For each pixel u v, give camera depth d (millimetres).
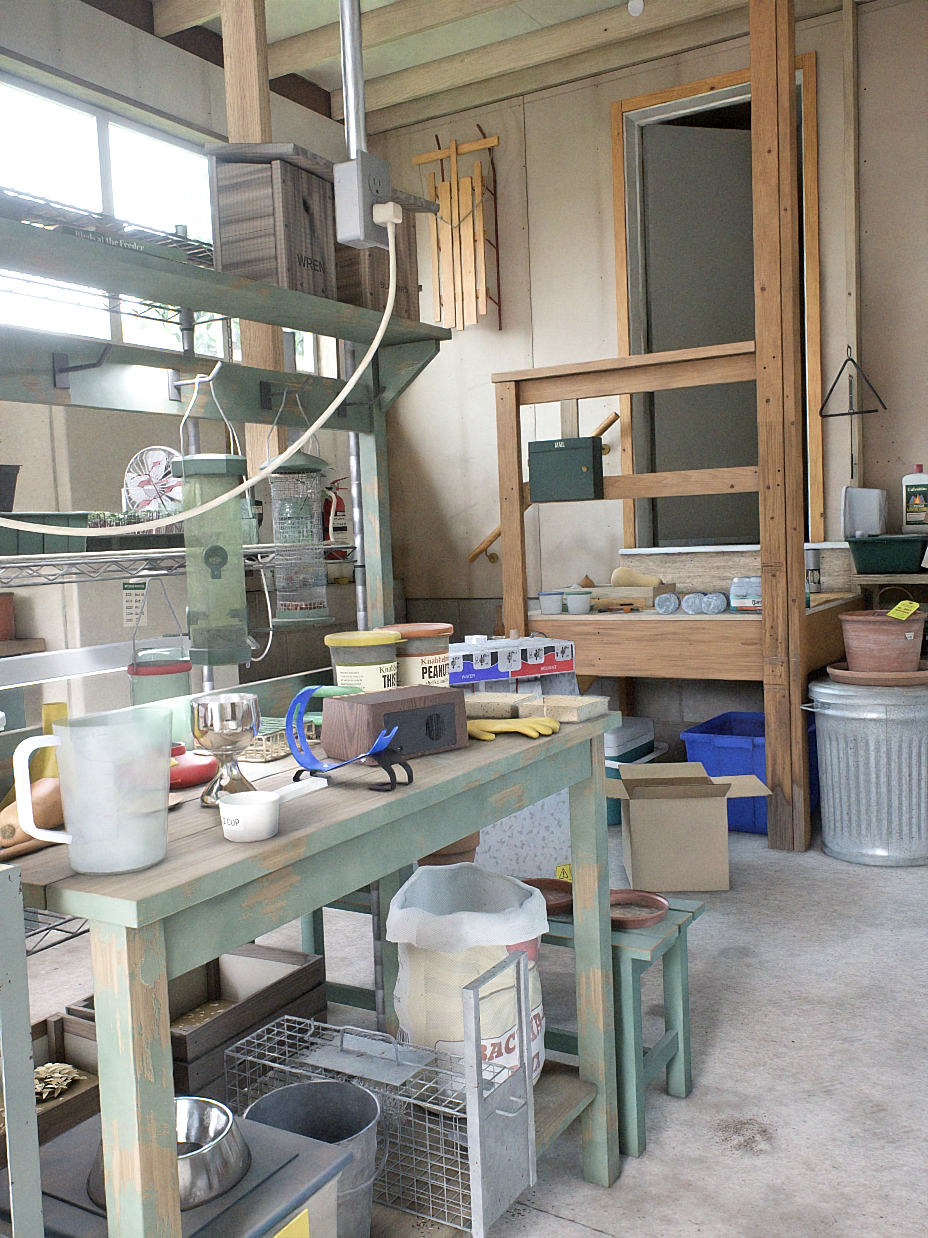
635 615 4324
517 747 1723
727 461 5786
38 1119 1736
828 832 3982
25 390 1514
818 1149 2139
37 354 1530
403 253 2009
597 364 4273
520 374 4440
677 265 5648
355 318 1888
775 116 3879
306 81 5757
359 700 1660
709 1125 2238
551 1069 2100
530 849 3271
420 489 6192
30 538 1696
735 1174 2068
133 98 4768
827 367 5054
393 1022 2257
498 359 5885
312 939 2820
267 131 2399
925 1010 2716
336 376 5950
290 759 1705
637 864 3656
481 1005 1905
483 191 5851
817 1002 2783
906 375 4891
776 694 4035
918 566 4550
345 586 5842
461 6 4796
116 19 4693
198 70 5092
